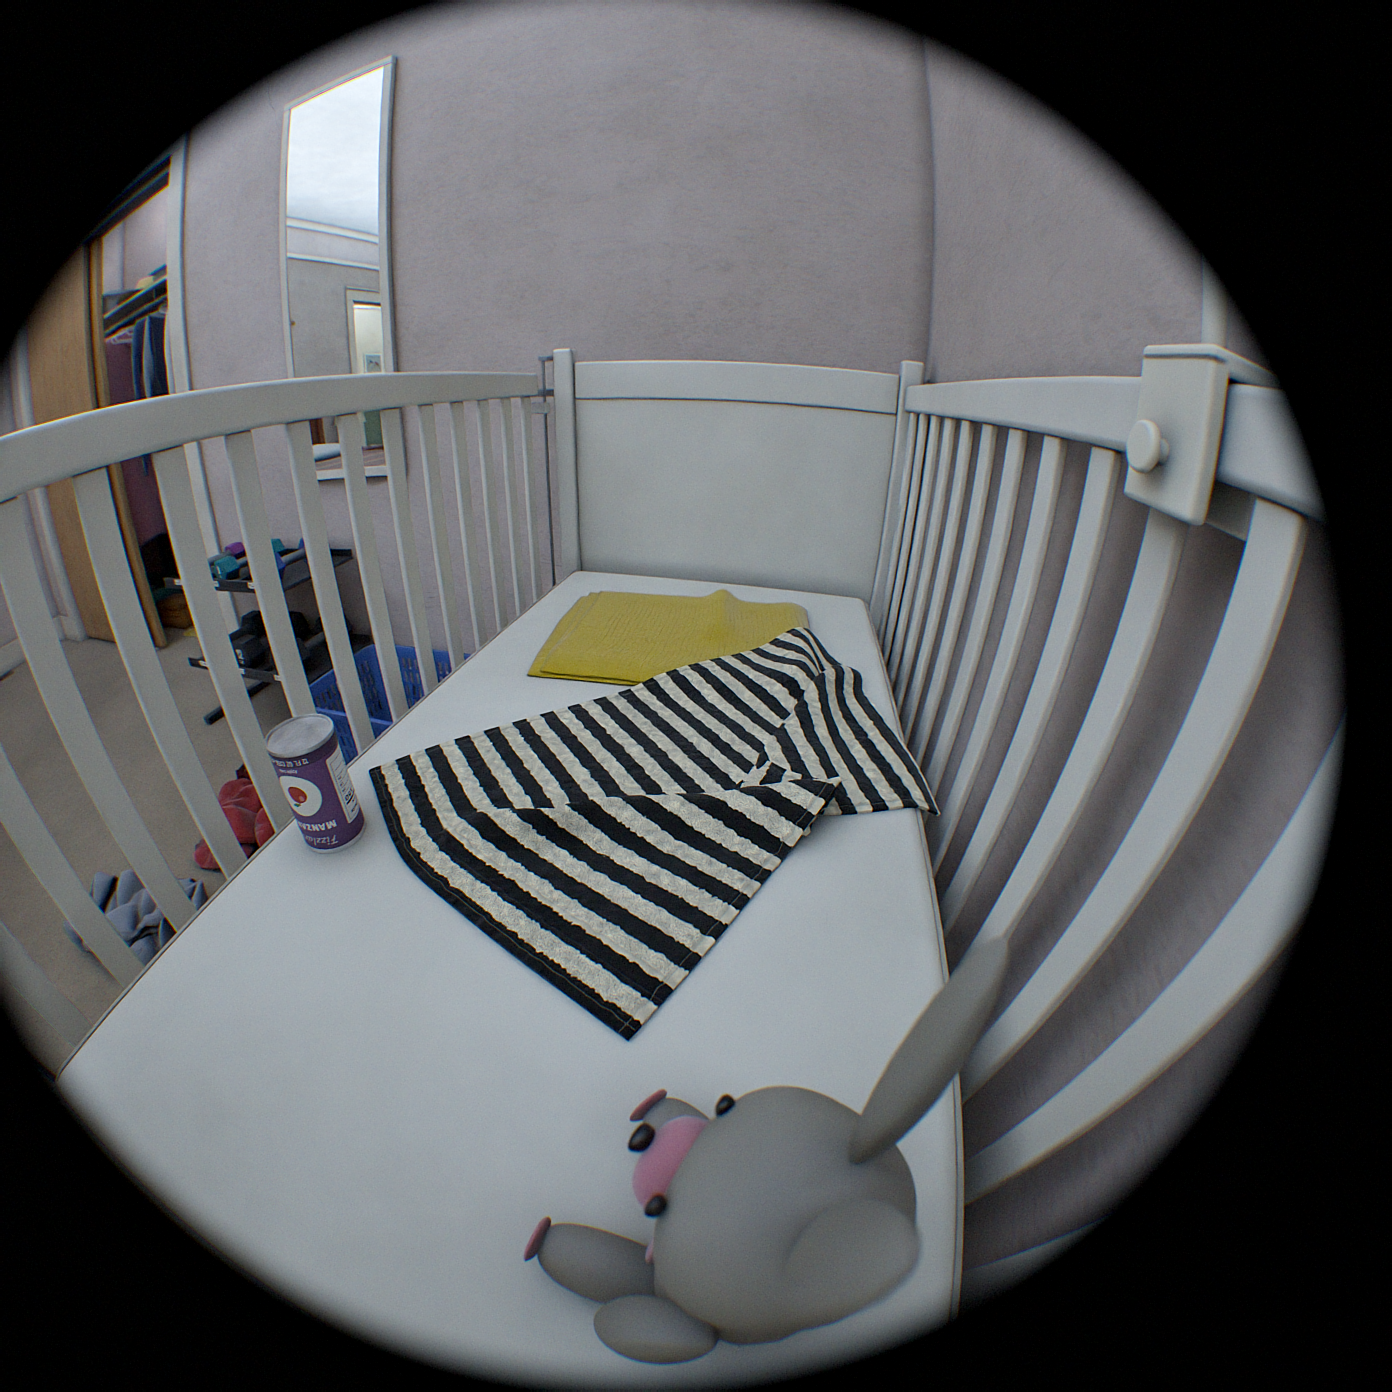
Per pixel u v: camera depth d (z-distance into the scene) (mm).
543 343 1151
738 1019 363
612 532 1253
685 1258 114
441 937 423
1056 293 395
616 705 741
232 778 1412
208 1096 269
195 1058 292
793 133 797
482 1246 220
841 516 1103
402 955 404
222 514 1636
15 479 249
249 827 1106
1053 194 346
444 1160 266
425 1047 336
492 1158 271
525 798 575
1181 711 253
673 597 1067
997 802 434
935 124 672
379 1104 294
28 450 254
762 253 949
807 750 624
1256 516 149
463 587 1518
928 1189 237
